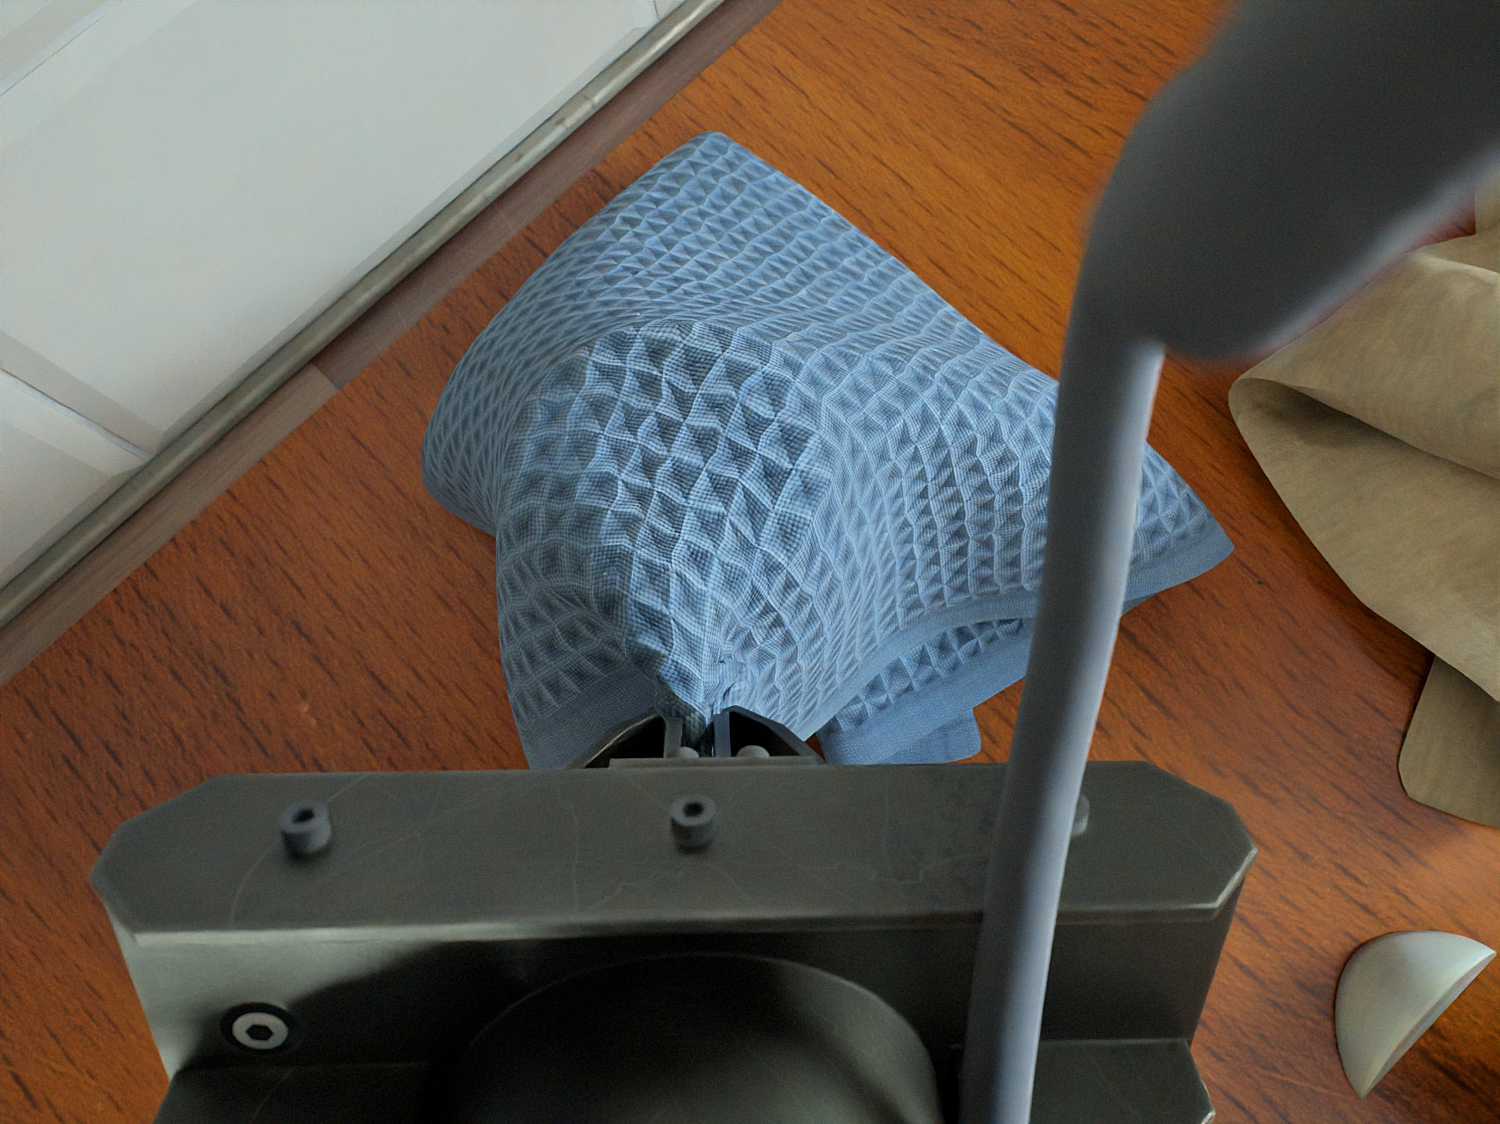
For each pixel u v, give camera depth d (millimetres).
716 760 128
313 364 337
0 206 239
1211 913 108
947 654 293
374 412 330
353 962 117
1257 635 294
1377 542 287
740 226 294
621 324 221
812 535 202
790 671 222
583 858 110
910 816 116
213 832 111
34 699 311
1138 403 78
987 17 356
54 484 303
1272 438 297
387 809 115
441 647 308
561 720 225
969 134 344
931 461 233
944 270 331
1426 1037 264
